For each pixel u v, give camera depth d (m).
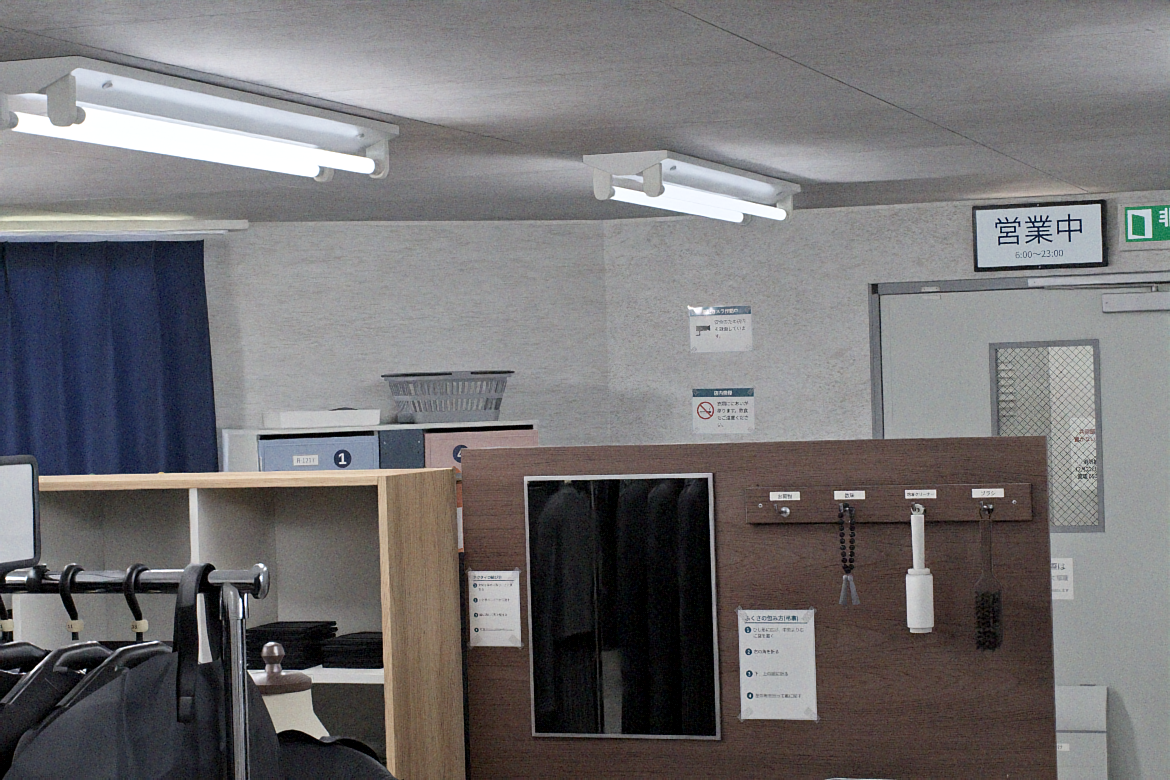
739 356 8.495
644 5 3.723
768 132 5.720
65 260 7.913
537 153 6.062
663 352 8.584
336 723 5.424
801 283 8.420
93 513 5.567
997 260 8.170
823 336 8.398
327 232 8.281
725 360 8.512
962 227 8.238
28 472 2.812
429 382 7.992
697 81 4.696
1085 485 8.135
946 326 8.260
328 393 8.277
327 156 5.019
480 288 8.479
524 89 4.737
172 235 8.087
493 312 8.496
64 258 7.911
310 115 4.881
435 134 5.529
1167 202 7.979
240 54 4.123
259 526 5.394
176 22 3.747
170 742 2.695
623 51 4.235
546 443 8.564
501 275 8.508
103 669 2.707
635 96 4.911
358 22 3.805
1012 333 8.189
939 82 4.835
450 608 5.282
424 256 8.406
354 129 5.107
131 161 5.940
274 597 5.452
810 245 8.408
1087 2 3.834
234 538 5.282
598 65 4.412
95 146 5.559
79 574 2.805
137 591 2.781
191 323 8.056
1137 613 8.069
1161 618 8.044
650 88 4.785
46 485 5.240
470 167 6.392
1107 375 8.089
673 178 6.324
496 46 4.123
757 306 8.472
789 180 7.144
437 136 5.574
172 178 6.441
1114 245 8.076
